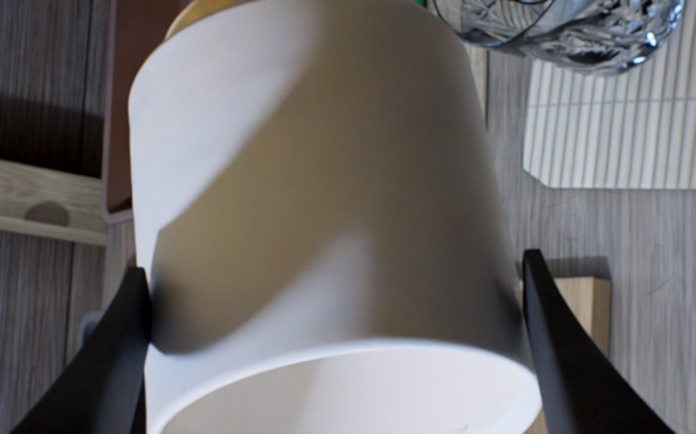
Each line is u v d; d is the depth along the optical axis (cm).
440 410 32.0
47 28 100.6
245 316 26.0
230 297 26.4
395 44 29.1
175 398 26.6
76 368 24.0
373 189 27.0
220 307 26.4
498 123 71.0
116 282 94.9
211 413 31.3
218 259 26.9
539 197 68.3
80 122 101.6
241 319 26.1
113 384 24.1
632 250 63.8
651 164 63.4
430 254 26.7
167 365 27.1
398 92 28.4
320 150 27.3
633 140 64.4
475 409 31.2
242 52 28.7
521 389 29.0
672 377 61.2
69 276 99.8
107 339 25.0
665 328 61.9
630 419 21.6
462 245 27.3
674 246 62.1
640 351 62.7
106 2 104.2
